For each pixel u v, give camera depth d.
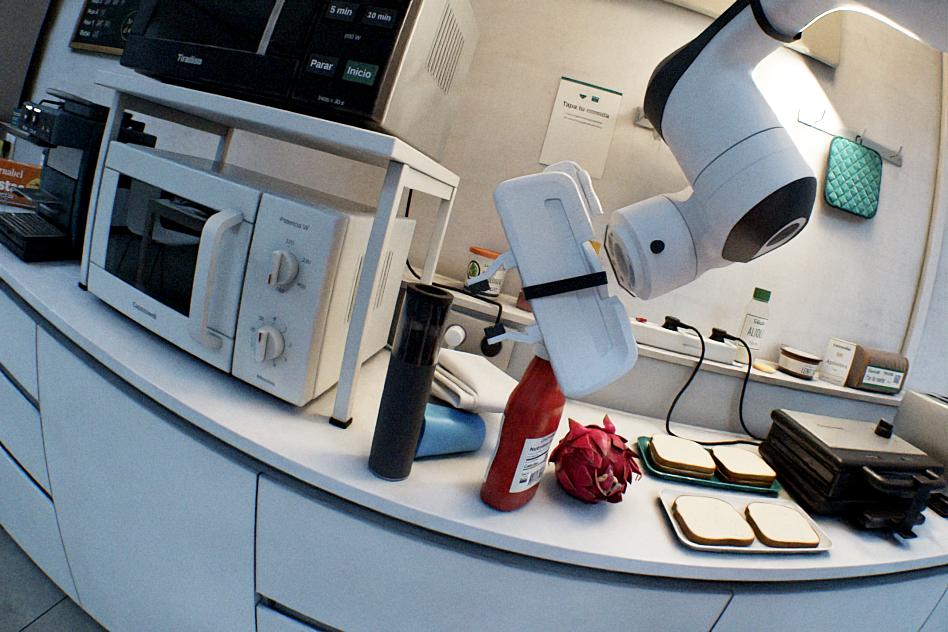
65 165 0.605
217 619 0.431
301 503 0.427
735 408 0.835
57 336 0.484
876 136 0.993
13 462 0.461
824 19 0.967
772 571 0.385
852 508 0.488
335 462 0.433
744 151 0.303
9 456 0.465
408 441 0.440
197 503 0.433
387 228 0.512
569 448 0.505
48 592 0.455
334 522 0.425
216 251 0.458
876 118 0.993
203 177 0.501
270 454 0.408
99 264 0.509
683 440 0.686
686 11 1.017
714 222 0.336
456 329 0.820
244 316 0.497
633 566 0.392
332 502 0.463
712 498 0.523
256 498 0.430
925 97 0.986
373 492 0.405
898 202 0.988
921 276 0.978
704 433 0.815
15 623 0.310
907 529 0.420
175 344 0.502
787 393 0.831
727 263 0.399
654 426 0.806
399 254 0.773
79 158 0.603
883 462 0.498
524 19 1.032
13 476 0.455
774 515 0.485
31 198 0.518
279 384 0.494
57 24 1.108
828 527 0.477
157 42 0.491
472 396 0.539
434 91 0.669
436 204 1.034
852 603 0.396
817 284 0.996
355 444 0.485
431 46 0.592
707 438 0.790
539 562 0.460
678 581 0.454
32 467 0.451
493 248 1.028
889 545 0.417
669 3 1.019
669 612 0.408
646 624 0.409
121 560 0.440
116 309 0.534
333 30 0.479
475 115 1.033
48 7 1.055
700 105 0.327
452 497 0.440
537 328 0.387
